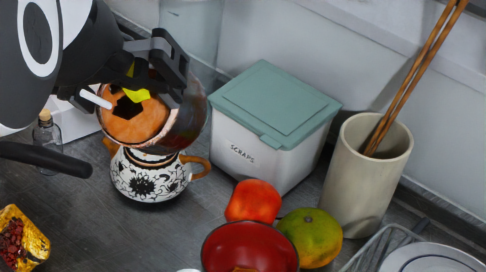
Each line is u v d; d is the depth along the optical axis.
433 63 0.864
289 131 0.927
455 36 0.871
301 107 0.953
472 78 0.839
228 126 0.980
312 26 0.964
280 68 1.045
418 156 0.959
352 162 0.878
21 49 0.391
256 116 0.946
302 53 1.001
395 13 0.902
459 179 0.933
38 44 0.407
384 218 0.987
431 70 0.876
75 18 0.505
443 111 0.895
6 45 0.383
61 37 0.429
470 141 0.892
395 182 0.898
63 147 1.091
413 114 0.928
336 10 0.918
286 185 0.995
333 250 0.904
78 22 0.510
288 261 0.893
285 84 0.981
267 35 1.028
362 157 0.863
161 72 0.589
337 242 0.904
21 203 1.028
